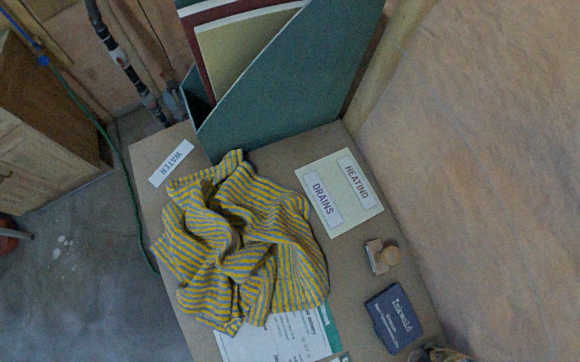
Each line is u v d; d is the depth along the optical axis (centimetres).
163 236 37.7
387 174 37.9
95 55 93.9
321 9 18.5
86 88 109.0
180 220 36.3
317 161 41.0
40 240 120.6
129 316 111.7
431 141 25.6
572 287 13.4
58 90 90.2
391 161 35.3
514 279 20.5
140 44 101.8
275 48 21.6
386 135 33.8
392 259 30.4
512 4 10.2
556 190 13.3
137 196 127.8
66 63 87.7
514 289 20.7
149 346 108.1
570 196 12.1
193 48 22.9
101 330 109.0
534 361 18.6
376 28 26.8
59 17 68.1
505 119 15.7
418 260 39.2
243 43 23.5
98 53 93.7
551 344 16.0
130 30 92.1
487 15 12.5
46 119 77.9
